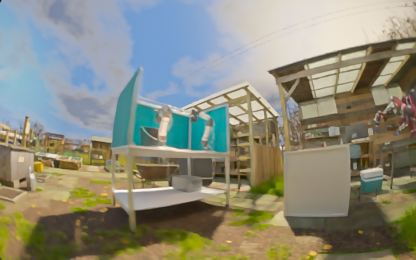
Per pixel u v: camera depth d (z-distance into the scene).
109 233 0.831
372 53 1.270
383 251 0.228
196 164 4.058
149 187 3.153
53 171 2.546
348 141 2.914
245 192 2.833
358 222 0.696
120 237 0.827
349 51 1.383
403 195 0.579
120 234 0.874
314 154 1.312
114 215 1.231
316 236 0.779
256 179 2.909
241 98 3.486
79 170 4.022
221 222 1.380
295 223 1.117
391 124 1.948
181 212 1.674
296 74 2.189
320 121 3.589
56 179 1.905
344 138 3.015
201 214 1.633
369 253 0.302
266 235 1.001
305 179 1.328
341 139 3.024
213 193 1.912
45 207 0.718
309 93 3.430
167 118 1.435
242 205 1.963
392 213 0.482
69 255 0.361
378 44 0.979
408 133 1.469
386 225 0.415
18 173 0.752
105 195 1.813
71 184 1.943
